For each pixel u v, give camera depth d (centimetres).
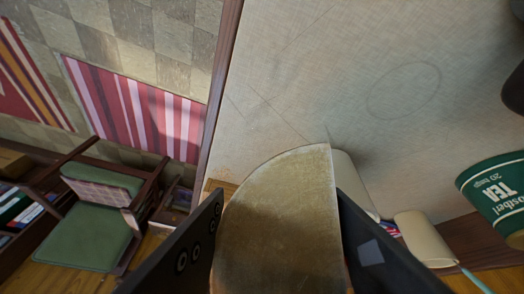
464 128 20.1
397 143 22.5
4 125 161.0
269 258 8.1
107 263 139.1
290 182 8.6
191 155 164.9
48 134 164.1
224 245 8.7
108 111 136.6
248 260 8.3
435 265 30.3
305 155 8.8
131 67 110.1
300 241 7.9
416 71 16.4
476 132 20.3
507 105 12.2
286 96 19.4
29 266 141.2
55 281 140.4
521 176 19.8
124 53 104.4
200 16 87.9
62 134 162.2
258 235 8.5
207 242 7.9
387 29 14.4
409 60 15.8
